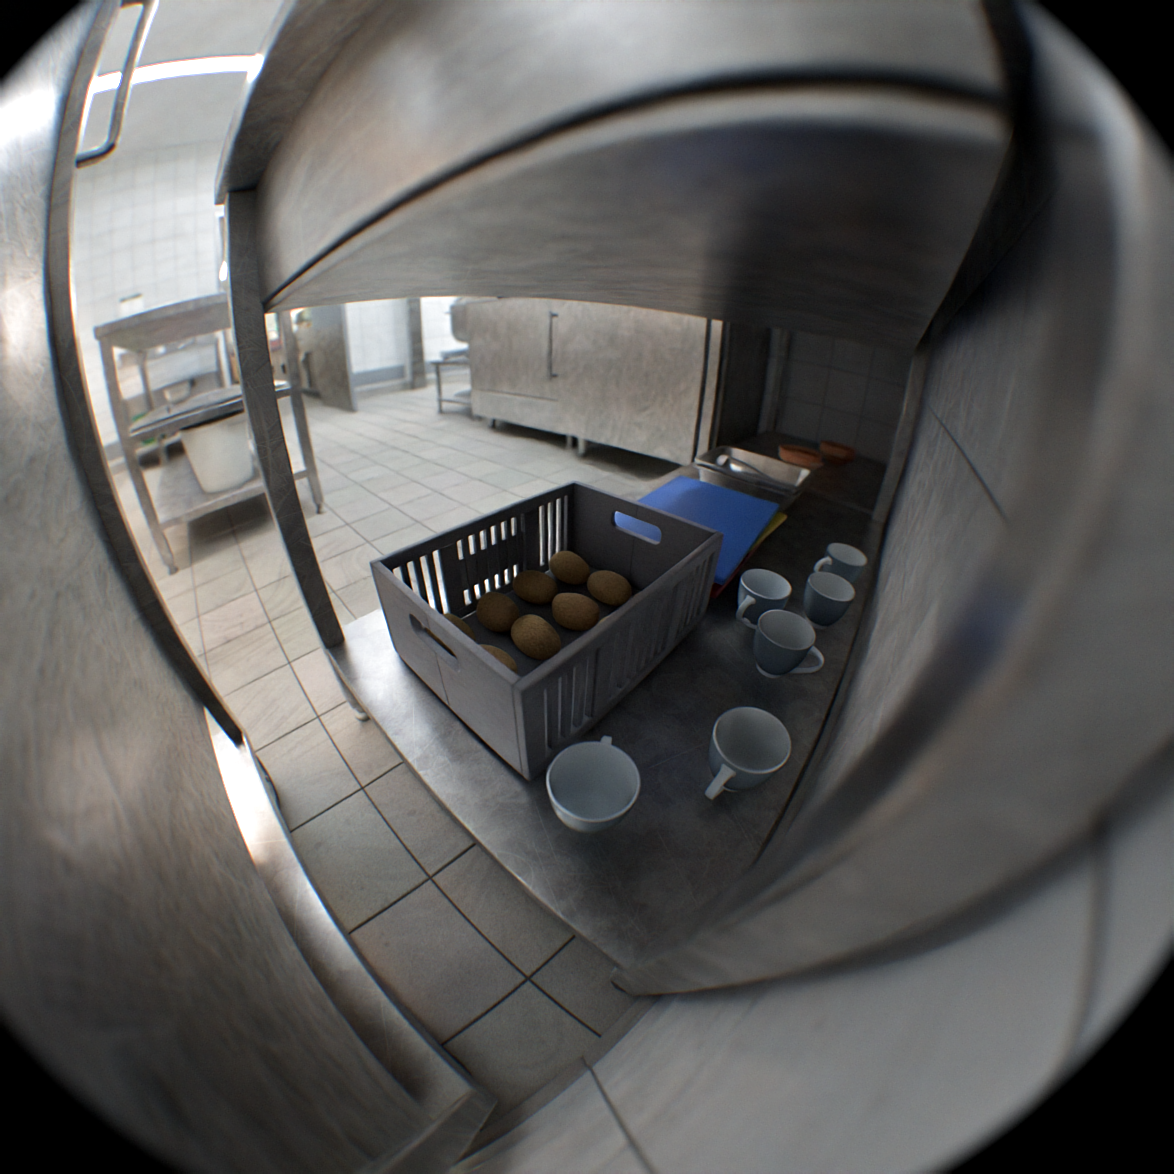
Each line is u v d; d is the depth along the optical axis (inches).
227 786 15.20
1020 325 5.68
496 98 3.22
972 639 1.99
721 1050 3.80
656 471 74.92
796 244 5.76
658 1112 2.87
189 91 34.73
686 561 20.41
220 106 48.65
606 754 15.51
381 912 16.35
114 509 10.83
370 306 143.25
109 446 87.83
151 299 80.66
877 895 2.30
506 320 79.21
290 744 25.23
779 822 17.74
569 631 25.14
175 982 2.53
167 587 40.97
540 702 14.50
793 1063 2.14
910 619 12.72
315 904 11.41
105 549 10.15
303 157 7.05
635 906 11.99
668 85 2.18
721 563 29.49
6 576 3.54
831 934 2.82
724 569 28.79
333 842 19.50
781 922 3.34
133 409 91.21
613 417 67.58
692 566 20.86
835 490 48.86
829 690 20.73
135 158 47.53
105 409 82.81
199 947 3.95
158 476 85.33
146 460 100.91
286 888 11.68
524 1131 4.79
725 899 5.43
